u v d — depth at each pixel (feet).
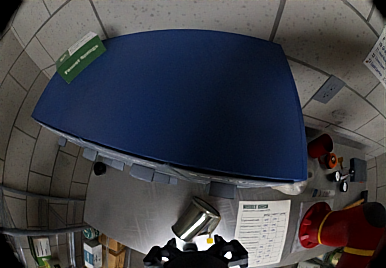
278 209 1.283
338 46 0.467
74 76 0.601
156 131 0.434
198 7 0.613
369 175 1.611
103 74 0.575
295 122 0.428
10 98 0.603
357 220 0.365
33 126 1.268
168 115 0.455
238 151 0.399
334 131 1.346
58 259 0.725
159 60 0.574
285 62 0.561
